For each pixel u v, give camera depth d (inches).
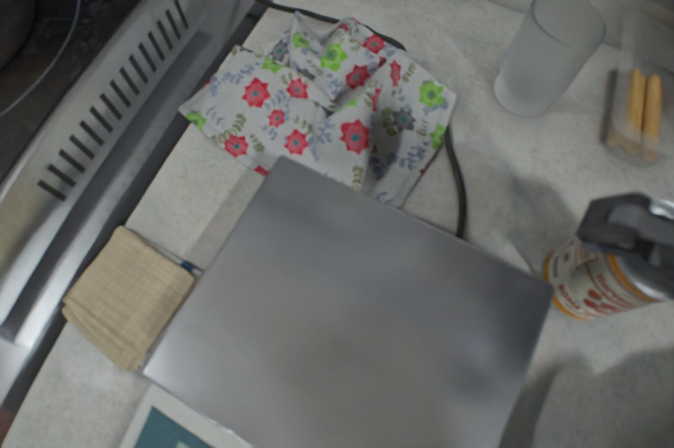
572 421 12.17
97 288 13.93
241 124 16.39
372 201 12.01
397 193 15.18
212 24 18.63
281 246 11.60
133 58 14.78
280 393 10.19
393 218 11.80
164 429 10.66
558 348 13.03
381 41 17.69
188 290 13.93
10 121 12.43
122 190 15.65
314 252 11.50
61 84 12.88
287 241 11.65
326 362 10.43
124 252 14.31
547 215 14.73
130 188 15.89
